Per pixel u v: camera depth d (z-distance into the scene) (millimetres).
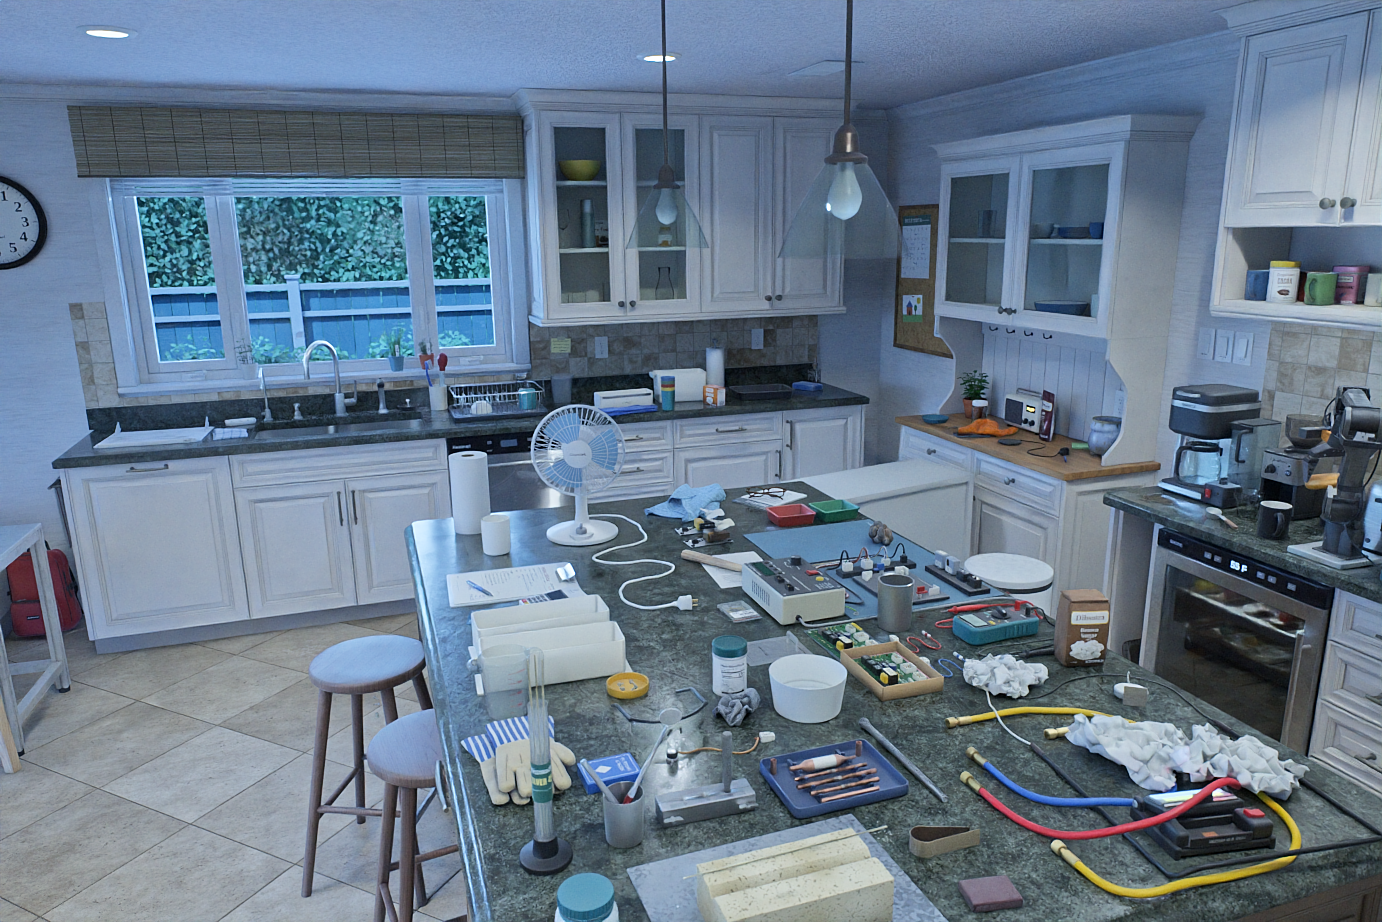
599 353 5133
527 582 2418
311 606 4347
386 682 2493
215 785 3163
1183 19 3072
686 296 4900
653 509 3003
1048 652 1976
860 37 3299
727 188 4832
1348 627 2440
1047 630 2103
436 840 2862
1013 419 4404
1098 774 1550
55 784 3180
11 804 3071
